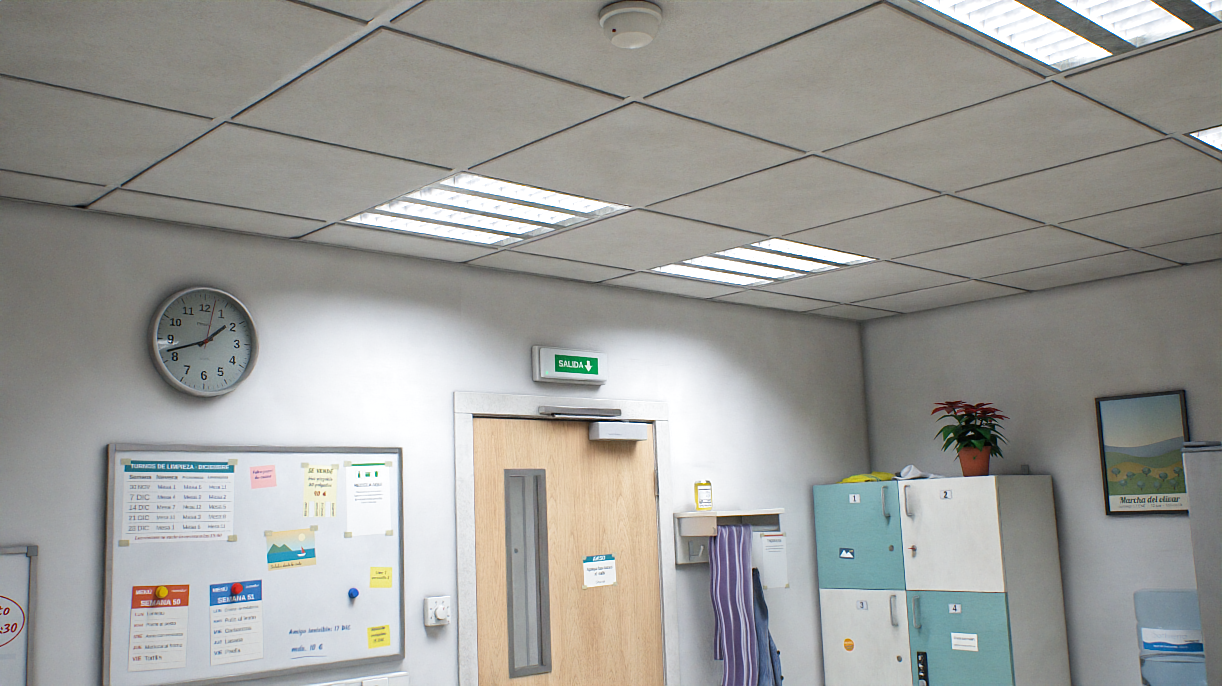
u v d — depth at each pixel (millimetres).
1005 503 4316
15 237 2880
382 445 3517
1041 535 4469
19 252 2882
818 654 4802
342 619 3335
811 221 3413
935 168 2924
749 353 4759
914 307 4993
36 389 2866
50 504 2852
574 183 2931
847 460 5120
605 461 4132
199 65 2094
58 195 2865
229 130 2443
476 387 3787
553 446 3977
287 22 1929
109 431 2972
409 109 2358
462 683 3583
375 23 1963
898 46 2128
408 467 3569
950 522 4407
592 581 4015
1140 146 2812
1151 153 2865
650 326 4382
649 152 2702
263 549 3200
